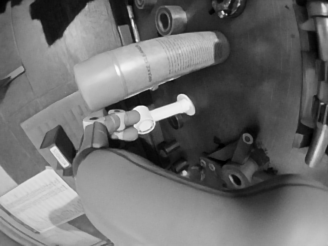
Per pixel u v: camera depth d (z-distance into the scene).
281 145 0.195
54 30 0.330
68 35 0.369
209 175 0.497
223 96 0.277
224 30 0.194
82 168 0.066
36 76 0.356
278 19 0.111
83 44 0.415
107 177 0.057
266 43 0.147
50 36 0.331
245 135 0.226
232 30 0.182
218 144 0.368
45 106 0.415
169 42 0.155
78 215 0.666
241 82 0.222
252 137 0.215
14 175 0.384
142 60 0.140
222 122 0.316
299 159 0.166
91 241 0.830
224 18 0.180
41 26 0.293
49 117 0.428
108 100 0.142
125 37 0.470
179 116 0.476
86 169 0.064
